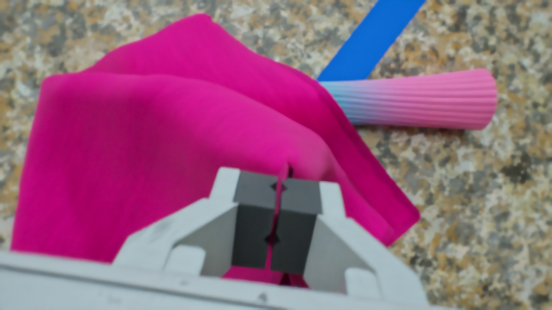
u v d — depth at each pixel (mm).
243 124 117
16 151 176
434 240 183
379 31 188
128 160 157
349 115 164
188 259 66
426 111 164
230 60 158
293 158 102
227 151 117
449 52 189
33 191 165
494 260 183
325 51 186
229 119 120
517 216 185
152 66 153
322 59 186
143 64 154
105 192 168
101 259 172
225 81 155
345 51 186
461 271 182
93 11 182
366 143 184
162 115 135
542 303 183
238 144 114
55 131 161
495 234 184
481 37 190
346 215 173
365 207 176
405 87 163
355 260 76
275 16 186
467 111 163
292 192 93
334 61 186
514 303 182
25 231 164
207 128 123
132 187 164
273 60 173
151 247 67
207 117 124
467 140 186
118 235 172
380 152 184
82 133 158
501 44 190
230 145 117
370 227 176
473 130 187
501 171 186
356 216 174
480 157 186
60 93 156
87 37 181
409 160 185
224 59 158
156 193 161
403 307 55
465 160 186
